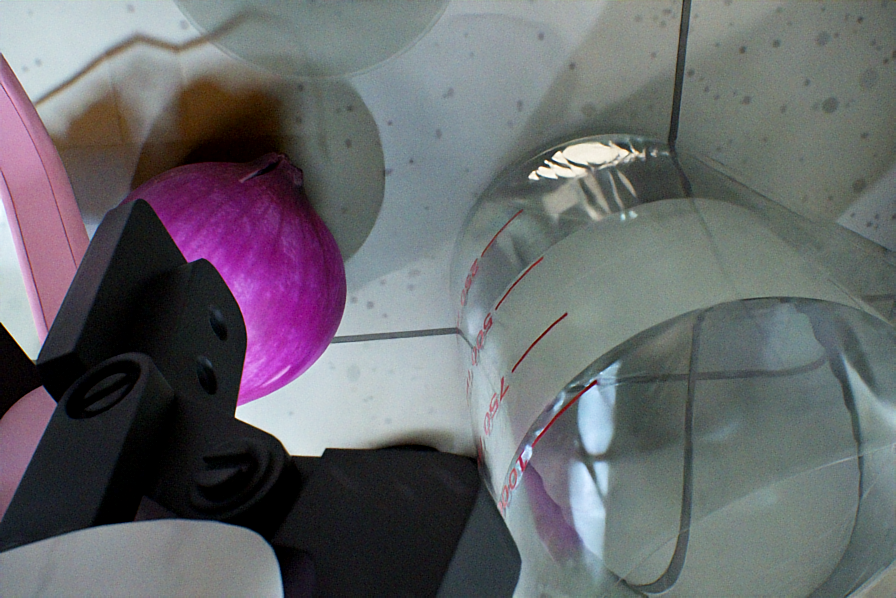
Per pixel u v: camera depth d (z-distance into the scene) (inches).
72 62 10.63
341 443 13.56
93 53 10.62
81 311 4.75
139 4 10.44
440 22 10.95
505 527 3.59
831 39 11.65
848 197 12.73
